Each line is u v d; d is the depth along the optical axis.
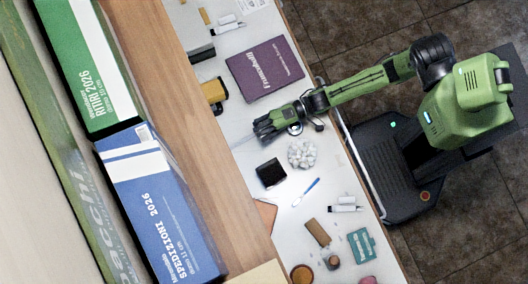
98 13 1.244
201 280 1.154
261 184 1.995
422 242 3.000
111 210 1.117
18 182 0.692
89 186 0.960
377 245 2.043
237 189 1.444
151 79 1.440
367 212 2.052
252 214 1.443
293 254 1.985
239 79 2.004
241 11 2.060
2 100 0.772
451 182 3.071
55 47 1.169
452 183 3.071
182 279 1.148
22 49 0.934
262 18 2.072
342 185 2.047
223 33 2.039
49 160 0.861
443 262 3.007
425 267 2.985
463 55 3.178
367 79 1.963
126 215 1.237
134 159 1.160
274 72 2.030
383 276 2.033
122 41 1.439
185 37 1.883
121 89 1.183
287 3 3.030
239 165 1.990
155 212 1.155
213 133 1.451
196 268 1.155
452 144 1.682
